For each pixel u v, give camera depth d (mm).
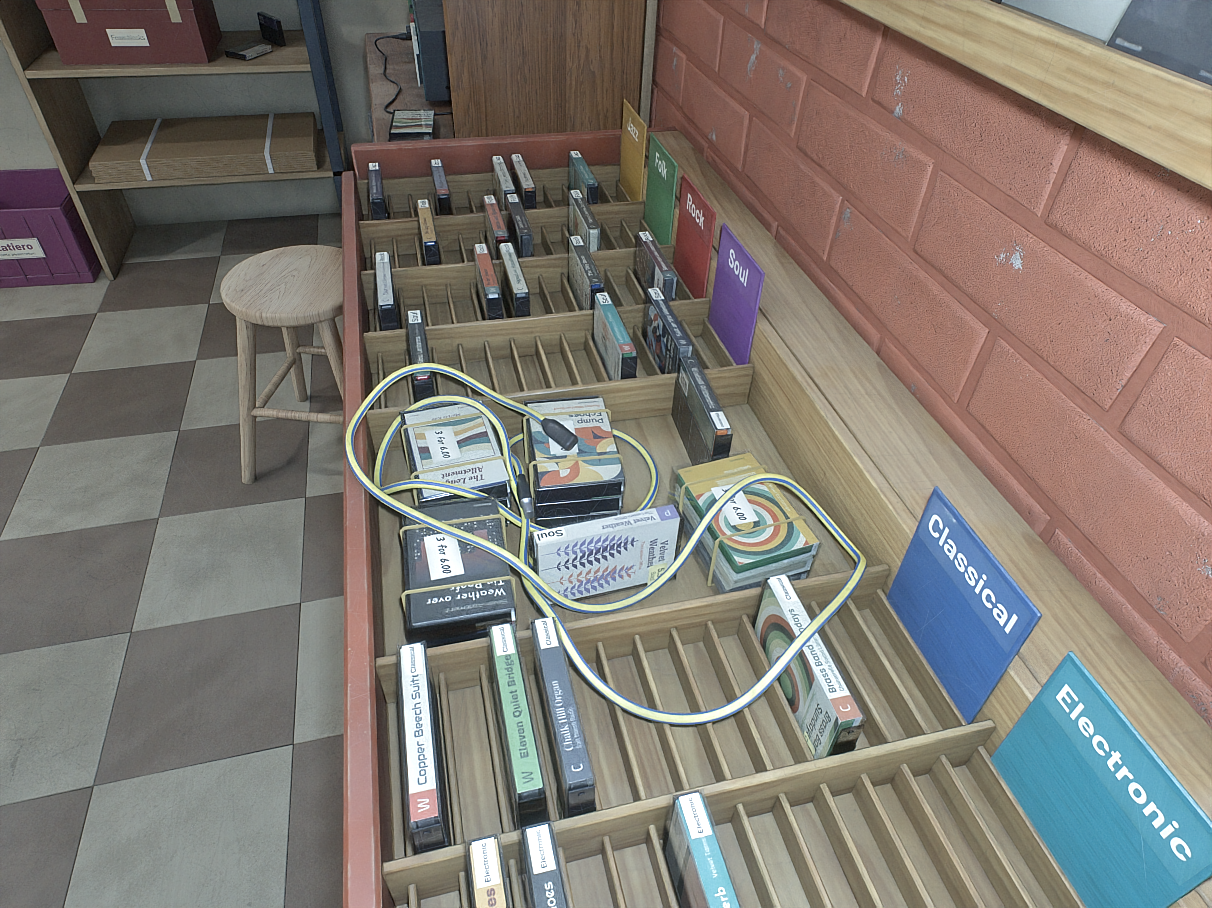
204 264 2525
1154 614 459
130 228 2634
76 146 2295
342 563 1621
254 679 1415
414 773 406
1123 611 475
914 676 533
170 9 2049
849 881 436
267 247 2624
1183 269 410
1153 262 425
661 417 742
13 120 2424
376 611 530
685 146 1035
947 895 436
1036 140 492
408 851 420
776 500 592
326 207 2817
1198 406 411
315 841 1210
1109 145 442
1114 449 466
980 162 541
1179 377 419
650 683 501
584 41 1107
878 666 526
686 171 973
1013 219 523
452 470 605
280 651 1460
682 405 703
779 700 498
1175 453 428
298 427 1940
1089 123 354
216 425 1936
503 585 523
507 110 1142
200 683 1406
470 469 607
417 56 1387
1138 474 453
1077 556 504
